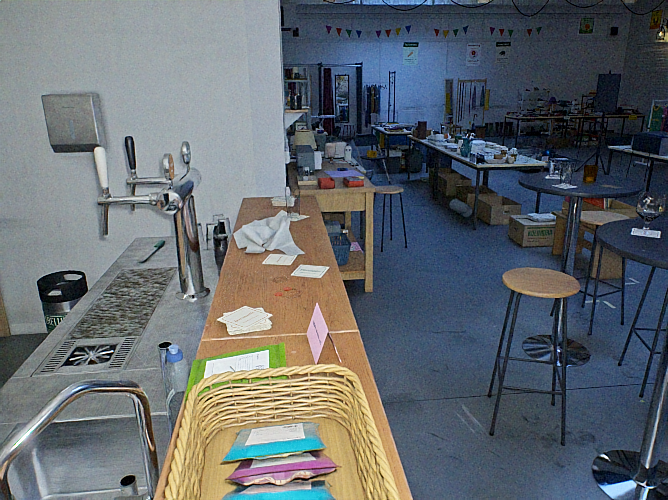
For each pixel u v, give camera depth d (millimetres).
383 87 14090
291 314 1277
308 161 4622
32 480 1197
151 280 2004
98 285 1955
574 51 14796
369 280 4180
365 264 4134
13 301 3501
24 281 3466
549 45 14668
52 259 3440
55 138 3083
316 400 870
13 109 3128
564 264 3077
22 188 3277
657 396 2054
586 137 12813
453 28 14247
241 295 1393
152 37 3086
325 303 1337
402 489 730
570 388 2884
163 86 3178
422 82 14613
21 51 3035
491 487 2196
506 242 5432
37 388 1303
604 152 11675
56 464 1210
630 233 1965
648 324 3611
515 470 2289
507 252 5123
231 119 3282
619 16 14575
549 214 5402
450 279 4457
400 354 3259
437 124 15032
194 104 3230
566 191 2690
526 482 2220
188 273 1801
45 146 3213
